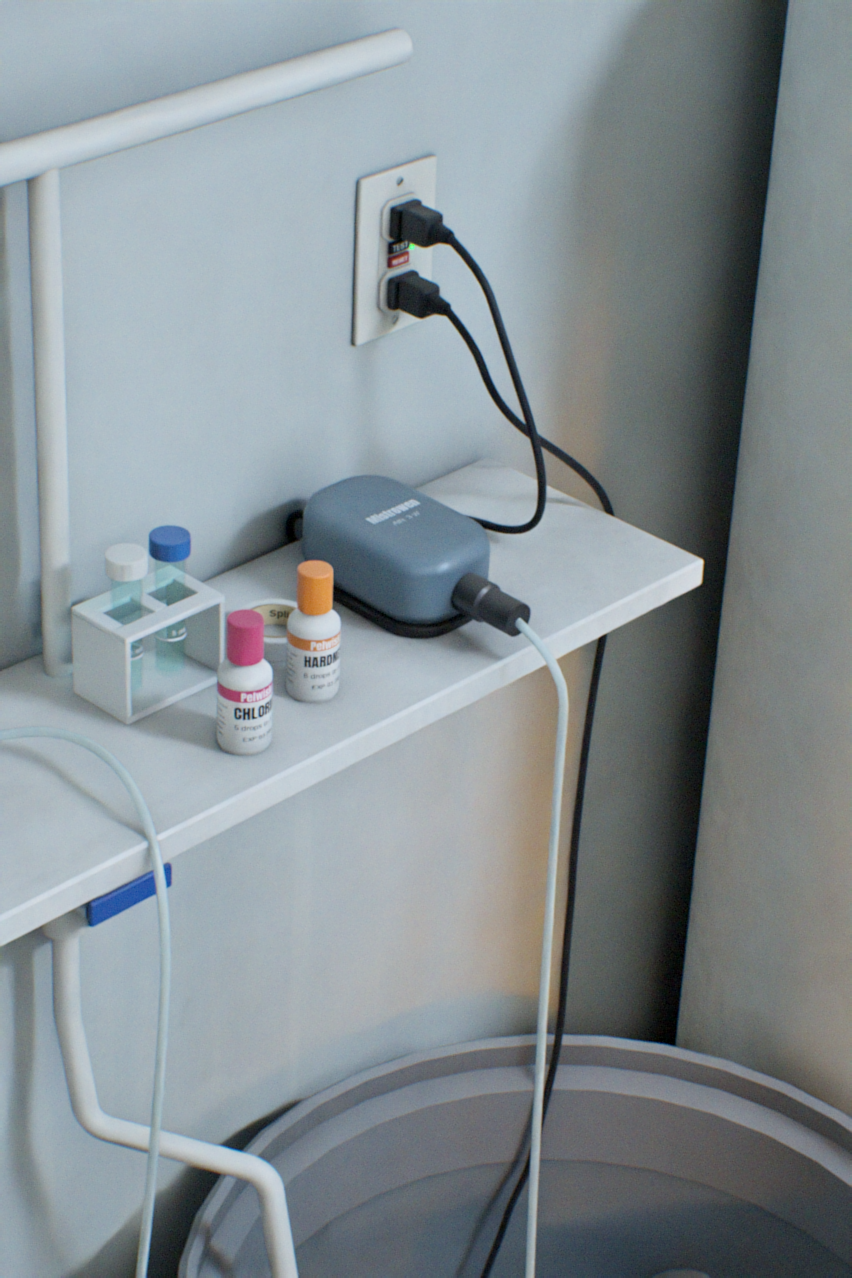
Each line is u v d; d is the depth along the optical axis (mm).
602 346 2090
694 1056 2145
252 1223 2016
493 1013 2332
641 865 2413
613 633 2246
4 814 1623
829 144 1853
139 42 1652
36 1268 2021
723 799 2157
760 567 2035
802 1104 2109
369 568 1799
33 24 1591
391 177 1845
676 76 2031
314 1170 2079
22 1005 1901
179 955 2002
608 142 2004
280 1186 1916
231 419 1830
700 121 2072
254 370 1828
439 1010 2271
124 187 1686
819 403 1920
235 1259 1992
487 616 1780
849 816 2013
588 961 2409
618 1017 2482
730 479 2284
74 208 1664
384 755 2088
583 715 2260
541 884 2310
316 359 1867
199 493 1834
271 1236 1932
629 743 2325
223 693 1667
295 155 1781
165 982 1614
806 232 1899
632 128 2017
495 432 2036
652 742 2350
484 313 1976
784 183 1930
